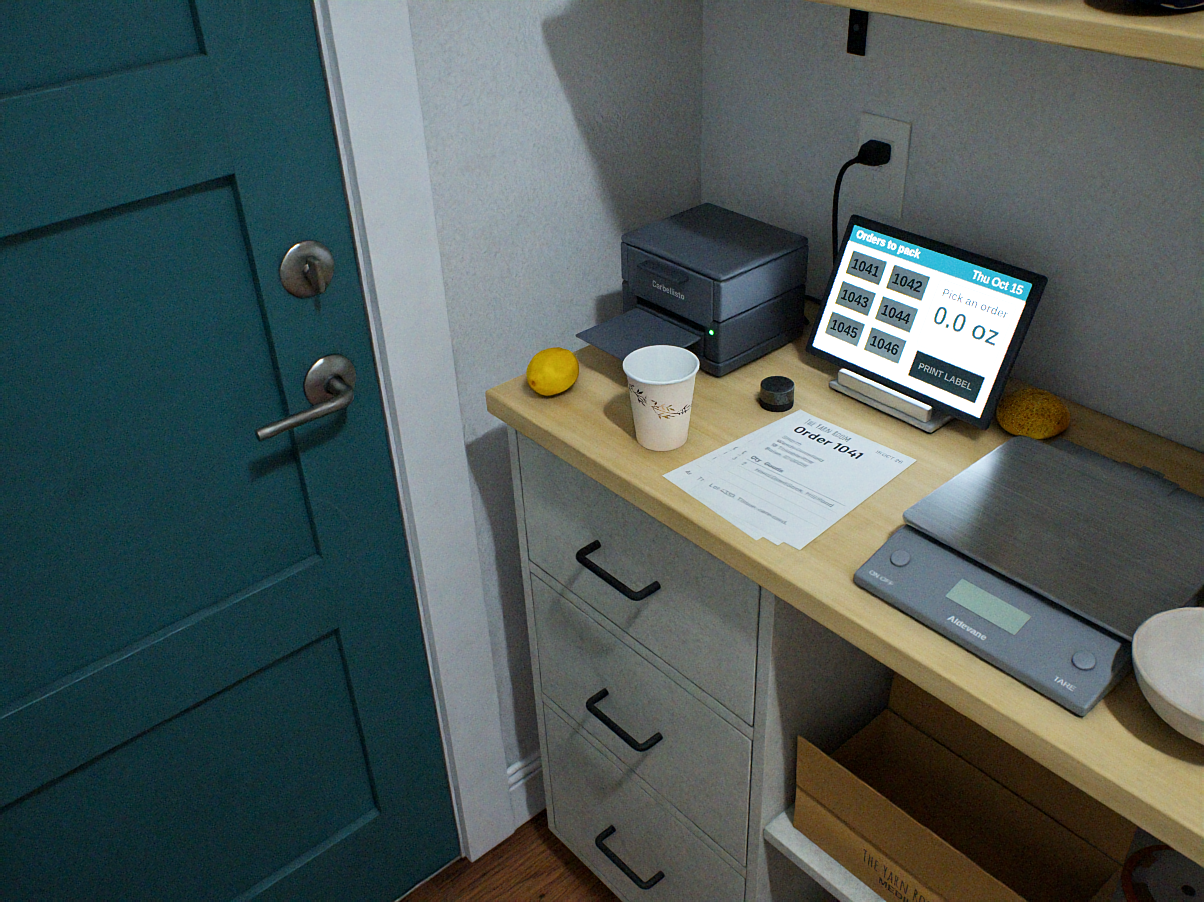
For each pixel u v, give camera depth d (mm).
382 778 1621
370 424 1347
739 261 1259
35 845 1292
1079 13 777
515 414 1273
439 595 1517
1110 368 1189
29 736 1212
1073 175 1137
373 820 1645
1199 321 1096
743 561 1047
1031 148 1160
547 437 1238
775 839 1250
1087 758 823
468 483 1468
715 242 1306
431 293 1304
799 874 1386
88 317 1087
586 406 1269
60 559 1170
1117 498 1015
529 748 1830
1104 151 1102
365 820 1641
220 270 1158
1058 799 1149
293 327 1224
